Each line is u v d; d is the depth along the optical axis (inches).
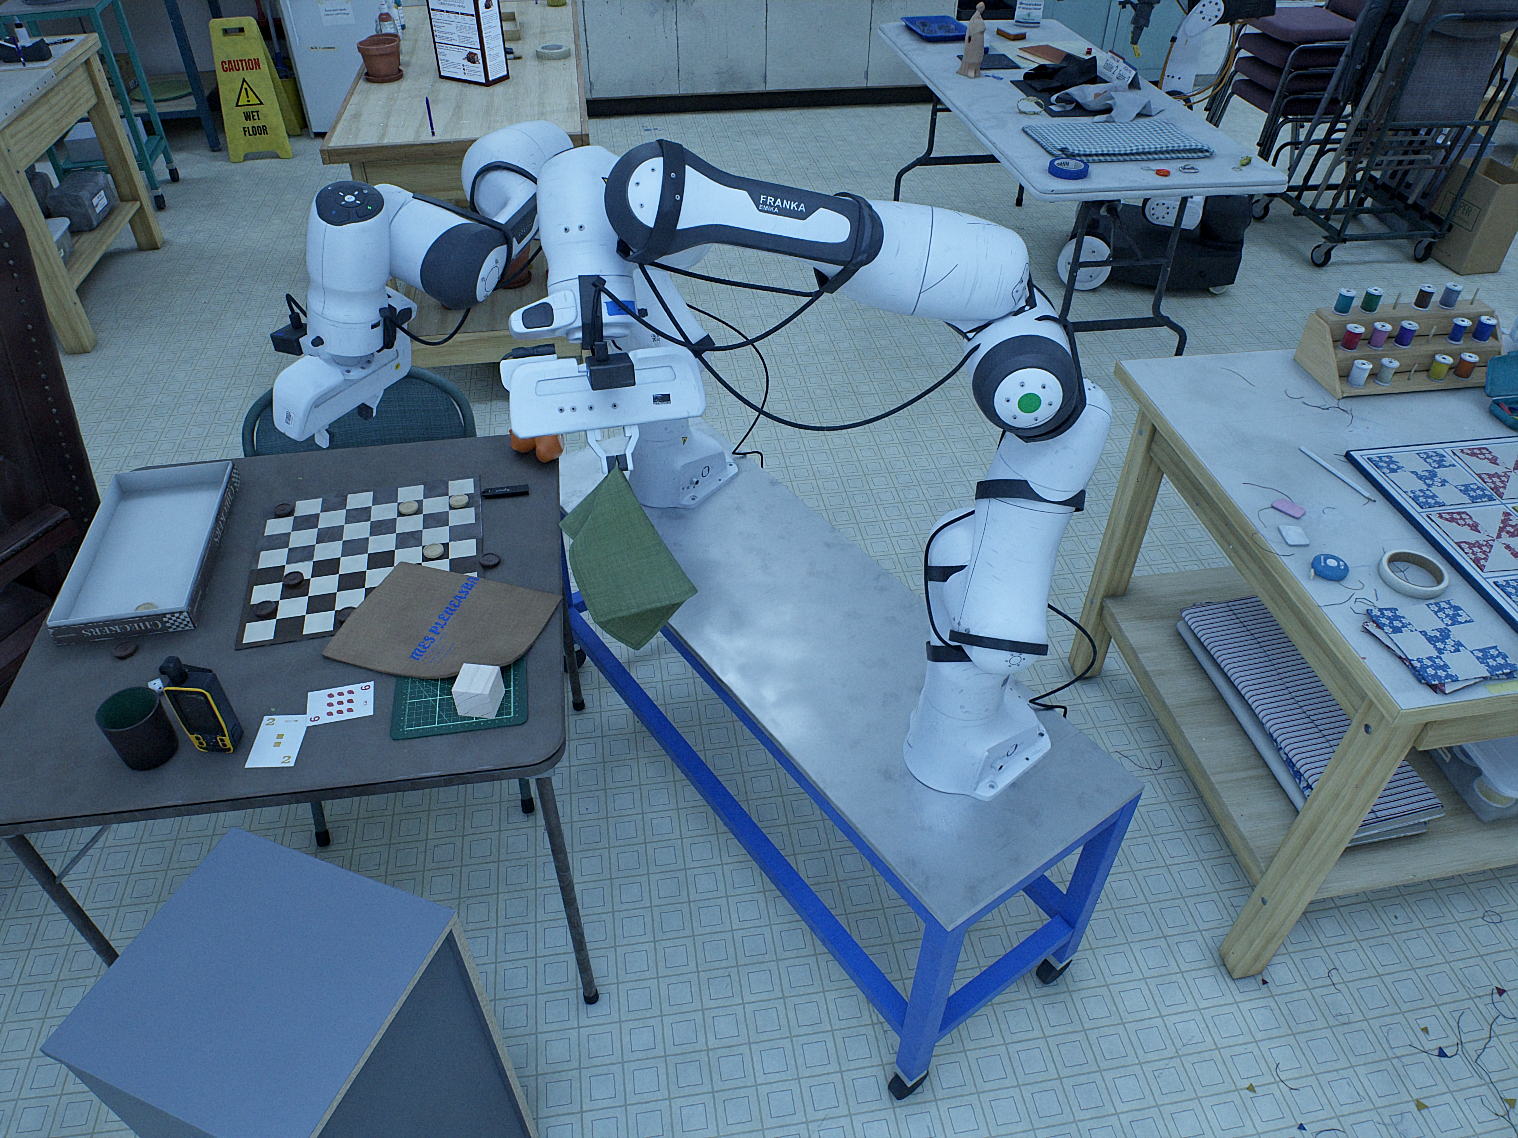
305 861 47.77
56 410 70.64
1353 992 72.81
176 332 145.00
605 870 80.29
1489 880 79.66
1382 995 72.61
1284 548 60.91
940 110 167.83
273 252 165.11
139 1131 44.77
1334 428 70.79
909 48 151.99
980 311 41.11
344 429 77.65
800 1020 71.39
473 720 54.49
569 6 150.38
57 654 57.91
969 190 186.28
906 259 39.57
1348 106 229.57
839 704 63.46
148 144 179.50
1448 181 162.30
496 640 58.87
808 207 37.68
